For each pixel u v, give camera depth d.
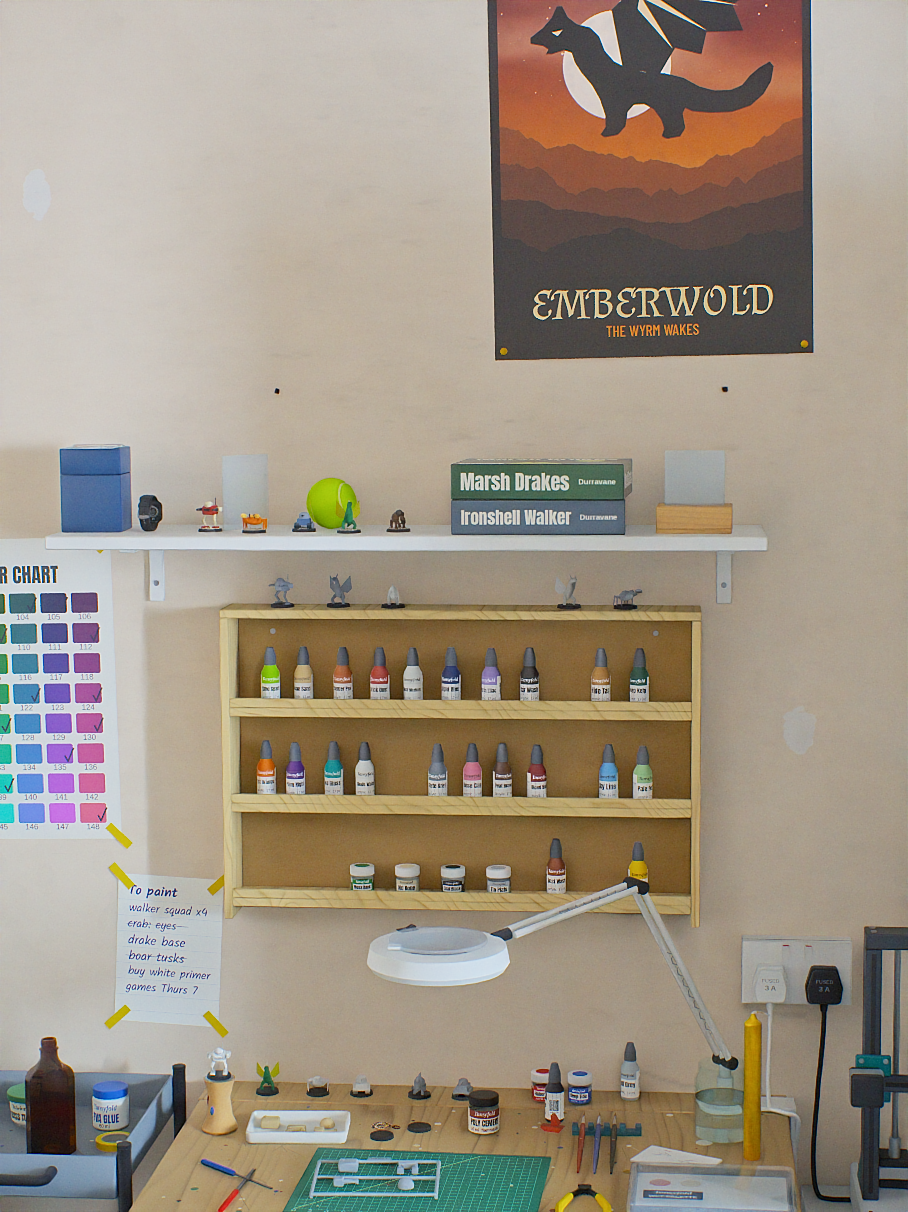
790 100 2.936
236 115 3.011
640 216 2.972
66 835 3.144
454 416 3.026
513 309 3.001
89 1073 3.120
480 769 3.031
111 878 3.145
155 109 3.021
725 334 2.976
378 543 2.853
